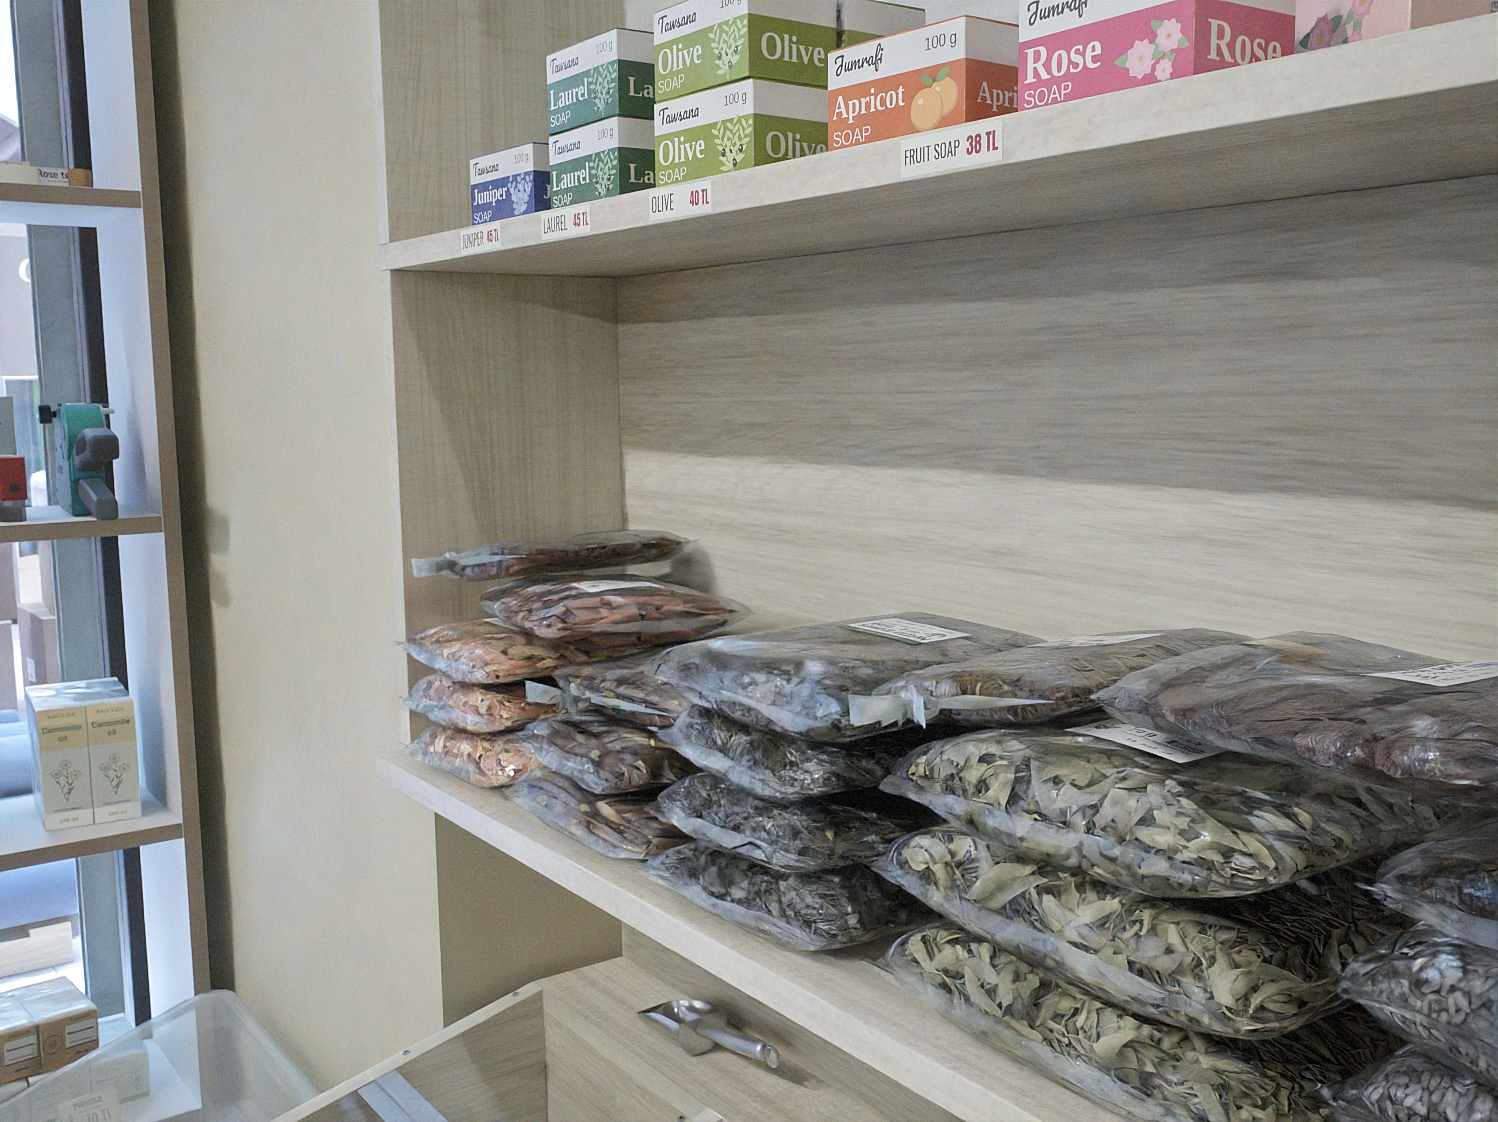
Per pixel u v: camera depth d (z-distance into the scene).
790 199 0.635
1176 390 0.699
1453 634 0.597
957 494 0.829
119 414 1.629
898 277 0.853
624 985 1.143
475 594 1.071
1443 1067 0.432
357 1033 1.296
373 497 1.152
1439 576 0.600
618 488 1.134
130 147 1.486
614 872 0.799
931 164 0.561
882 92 0.601
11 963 3.659
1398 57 0.406
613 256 0.918
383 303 1.022
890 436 0.871
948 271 0.819
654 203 0.724
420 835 1.132
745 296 0.980
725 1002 1.077
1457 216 0.581
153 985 1.741
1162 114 0.472
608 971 1.170
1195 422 0.692
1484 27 0.386
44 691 1.601
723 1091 0.972
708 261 0.966
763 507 0.984
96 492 1.433
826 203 0.645
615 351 1.120
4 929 3.730
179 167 1.520
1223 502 0.683
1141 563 0.725
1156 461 0.712
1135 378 0.718
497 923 1.147
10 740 3.795
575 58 0.803
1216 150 0.501
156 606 1.565
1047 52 0.528
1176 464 0.703
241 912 1.575
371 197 1.102
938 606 0.850
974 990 0.576
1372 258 0.612
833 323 0.906
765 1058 0.969
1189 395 0.693
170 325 1.604
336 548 1.231
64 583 1.914
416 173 1.013
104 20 1.529
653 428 1.090
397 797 1.166
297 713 1.356
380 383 1.119
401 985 1.195
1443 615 0.600
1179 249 0.691
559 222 0.804
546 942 1.175
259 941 1.527
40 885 3.661
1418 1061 0.439
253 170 1.324
